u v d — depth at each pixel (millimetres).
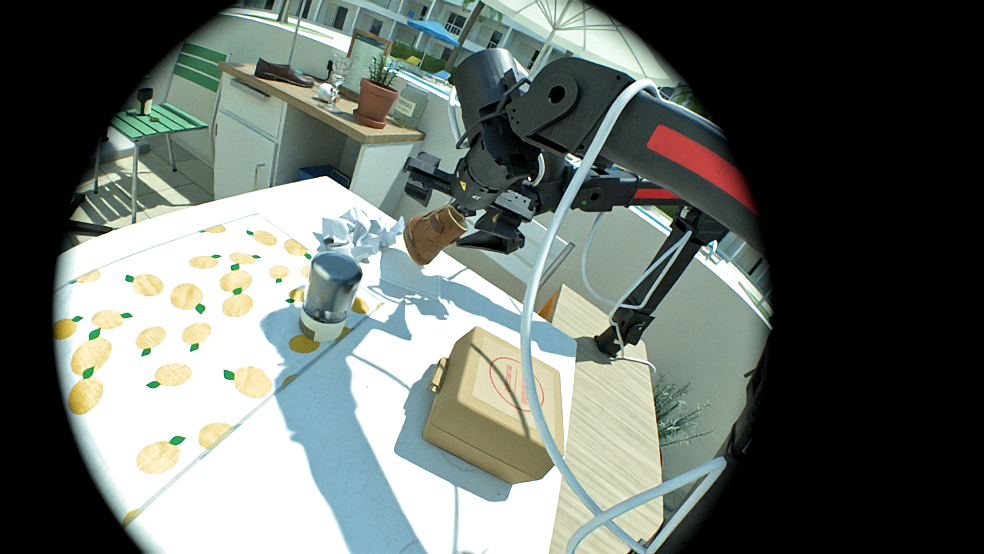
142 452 238
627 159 191
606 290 1223
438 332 502
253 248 470
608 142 197
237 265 433
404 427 361
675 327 1154
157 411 266
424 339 478
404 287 550
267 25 1299
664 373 1255
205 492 241
